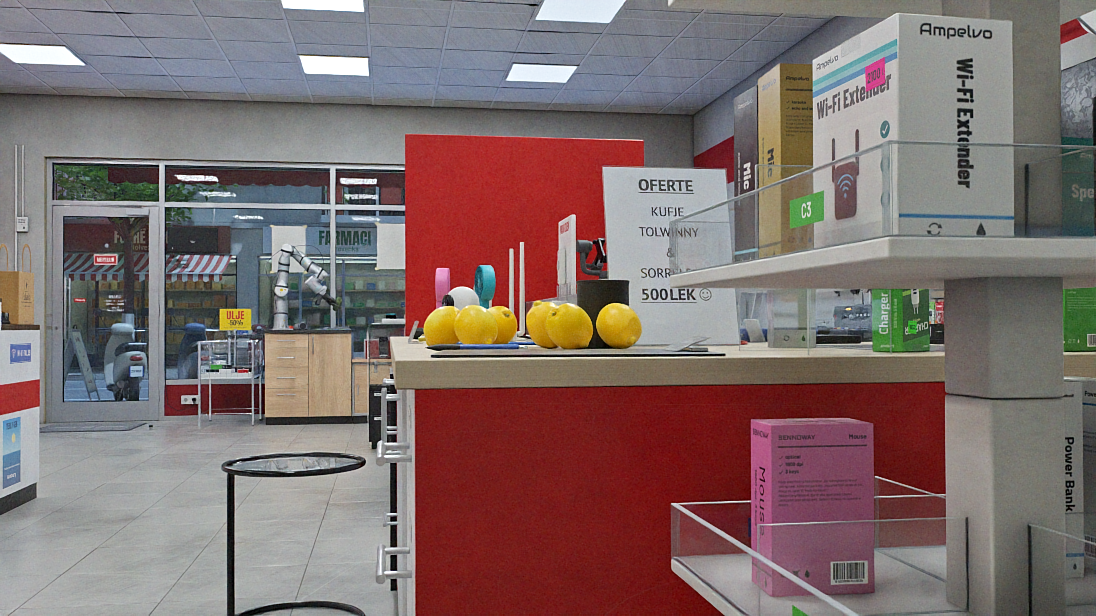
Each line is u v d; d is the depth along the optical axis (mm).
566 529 1005
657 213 1607
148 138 9622
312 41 7752
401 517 2139
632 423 1017
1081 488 821
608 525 1012
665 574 1021
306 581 3574
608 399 1013
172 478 6010
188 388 9726
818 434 772
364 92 9451
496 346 1314
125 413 9624
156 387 9672
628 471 1016
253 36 7611
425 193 3178
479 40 7742
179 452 7256
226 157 9737
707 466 1029
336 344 9276
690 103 9972
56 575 3673
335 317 9955
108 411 9599
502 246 3215
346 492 5485
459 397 989
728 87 9304
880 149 566
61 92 9402
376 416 7359
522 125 10210
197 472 6254
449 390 988
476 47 7938
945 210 554
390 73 8741
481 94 9551
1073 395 821
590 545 1009
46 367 9514
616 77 8913
